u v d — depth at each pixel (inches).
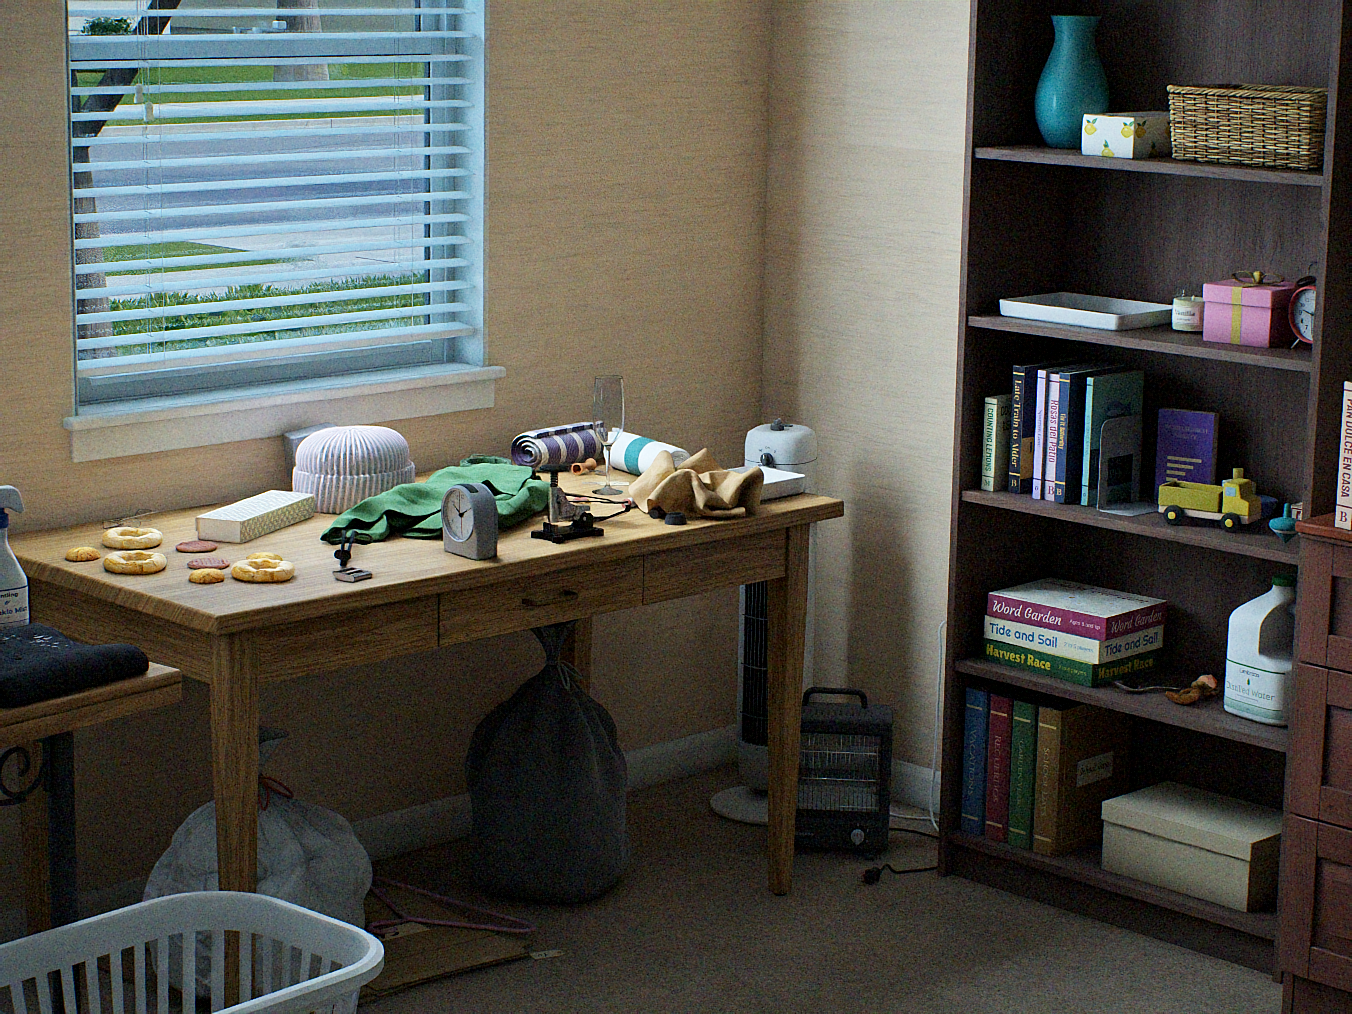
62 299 188.01
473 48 211.32
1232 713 196.02
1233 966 195.36
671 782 235.98
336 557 177.74
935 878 212.77
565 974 191.60
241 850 171.07
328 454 194.30
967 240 203.44
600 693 229.68
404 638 177.86
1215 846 196.79
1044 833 207.02
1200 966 195.25
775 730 205.49
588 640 221.07
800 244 232.38
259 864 182.17
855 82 225.83
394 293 208.82
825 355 231.97
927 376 224.36
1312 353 183.91
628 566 190.91
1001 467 207.28
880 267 226.44
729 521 194.77
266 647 170.20
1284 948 183.87
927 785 229.32
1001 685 212.42
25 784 187.23
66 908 154.93
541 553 183.35
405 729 215.37
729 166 230.82
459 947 194.77
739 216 232.56
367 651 175.87
